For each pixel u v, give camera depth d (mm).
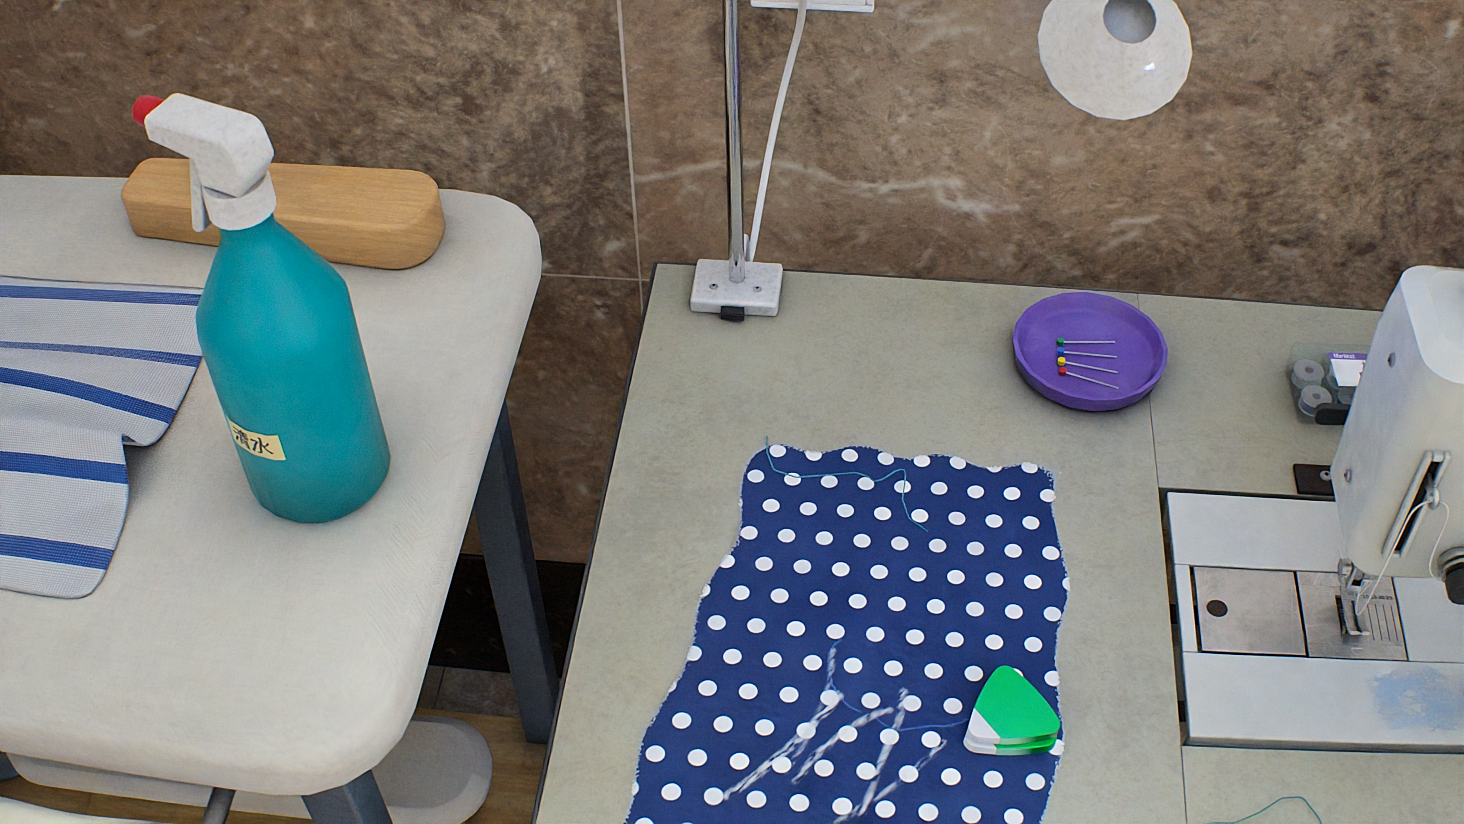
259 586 776
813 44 1123
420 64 1169
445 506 820
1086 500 932
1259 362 1016
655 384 1006
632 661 852
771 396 997
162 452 843
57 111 1232
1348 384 963
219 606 767
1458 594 737
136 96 1214
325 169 968
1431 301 699
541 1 1119
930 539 912
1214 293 1251
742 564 900
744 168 1212
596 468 1485
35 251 973
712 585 889
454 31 1144
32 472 817
